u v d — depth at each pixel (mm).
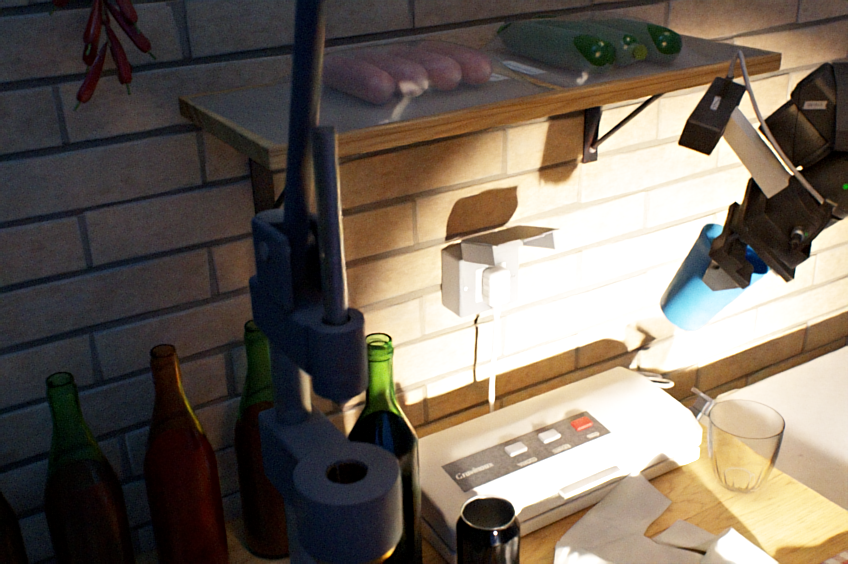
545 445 1181
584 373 1436
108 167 960
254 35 991
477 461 1150
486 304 1224
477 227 1232
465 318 1275
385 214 1152
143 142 969
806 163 844
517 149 1222
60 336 999
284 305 591
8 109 893
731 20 1342
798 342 1700
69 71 910
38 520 1052
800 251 860
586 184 1305
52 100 910
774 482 1221
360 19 1048
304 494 599
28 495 1036
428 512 1104
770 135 824
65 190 946
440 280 1231
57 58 901
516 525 990
